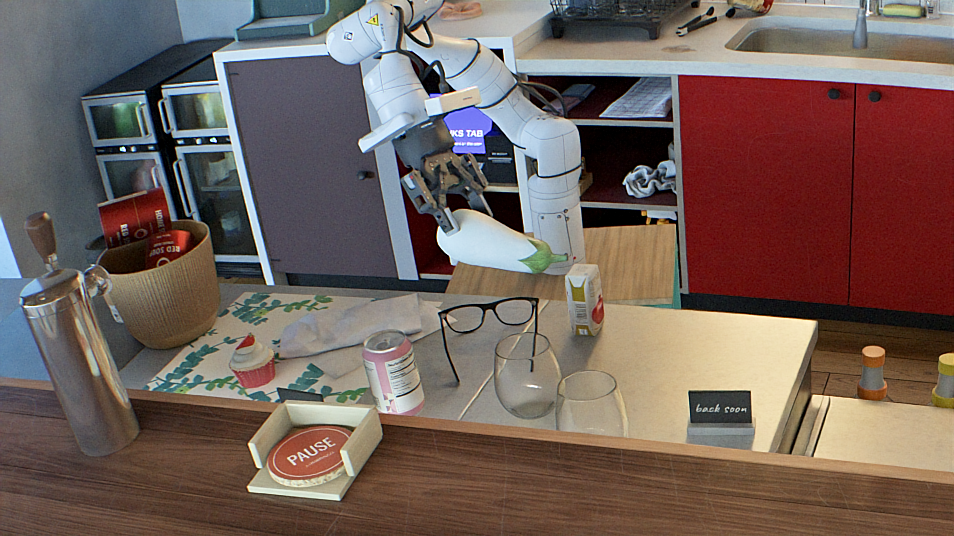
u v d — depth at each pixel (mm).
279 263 3361
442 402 1477
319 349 1561
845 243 3089
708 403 1409
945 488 1073
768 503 1049
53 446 1092
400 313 1637
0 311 1703
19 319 1674
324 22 2902
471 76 1751
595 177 3242
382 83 1356
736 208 3060
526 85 1849
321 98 2938
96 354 1019
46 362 993
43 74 2845
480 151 3122
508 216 3648
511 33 2775
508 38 2752
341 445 1074
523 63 2804
